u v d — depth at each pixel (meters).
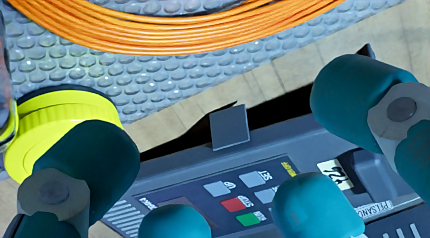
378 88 0.176
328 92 0.184
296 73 0.475
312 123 0.454
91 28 0.380
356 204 0.541
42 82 0.422
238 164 0.475
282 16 0.410
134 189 0.491
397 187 0.523
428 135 0.163
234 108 0.476
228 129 0.471
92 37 0.388
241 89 0.473
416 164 0.162
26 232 0.164
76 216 0.170
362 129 0.178
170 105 0.468
